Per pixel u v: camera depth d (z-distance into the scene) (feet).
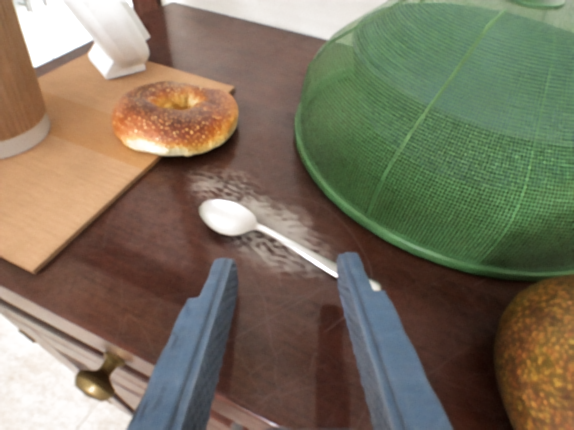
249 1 1.636
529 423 0.484
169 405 0.342
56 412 2.938
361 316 0.459
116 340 0.621
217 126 0.931
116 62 1.121
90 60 1.238
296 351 0.630
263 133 1.059
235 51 1.414
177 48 1.394
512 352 0.517
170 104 1.009
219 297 0.518
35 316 1.163
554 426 0.456
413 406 0.327
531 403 0.478
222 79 1.257
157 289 0.691
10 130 0.843
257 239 0.789
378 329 0.430
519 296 0.571
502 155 0.692
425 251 0.764
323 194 0.903
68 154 0.914
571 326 0.463
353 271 0.565
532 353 0.486
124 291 0.683
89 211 0.792
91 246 0.747
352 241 0.807
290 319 0.670
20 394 3.007
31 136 0.902
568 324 0.466
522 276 0.745
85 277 0.697
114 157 0.919
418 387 0.349
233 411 0.597
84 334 0.671
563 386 0.448
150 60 1.312
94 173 0.874
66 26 4.700
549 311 0.493
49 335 1.230
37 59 4.494
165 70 1.243
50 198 0.810
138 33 1.070
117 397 2.087
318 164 0.982
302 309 0.685
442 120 0.675
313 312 0.683
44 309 0.659
